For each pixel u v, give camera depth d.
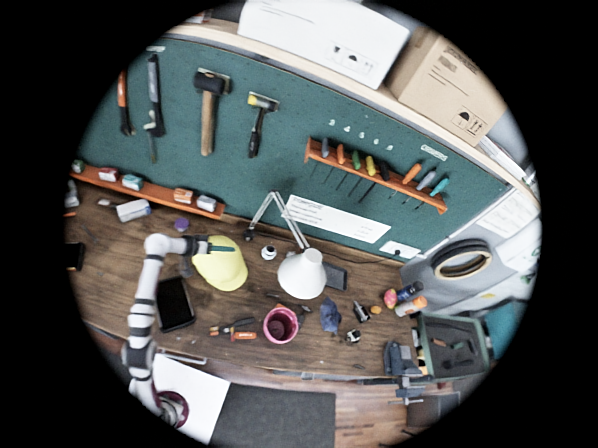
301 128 0.752
